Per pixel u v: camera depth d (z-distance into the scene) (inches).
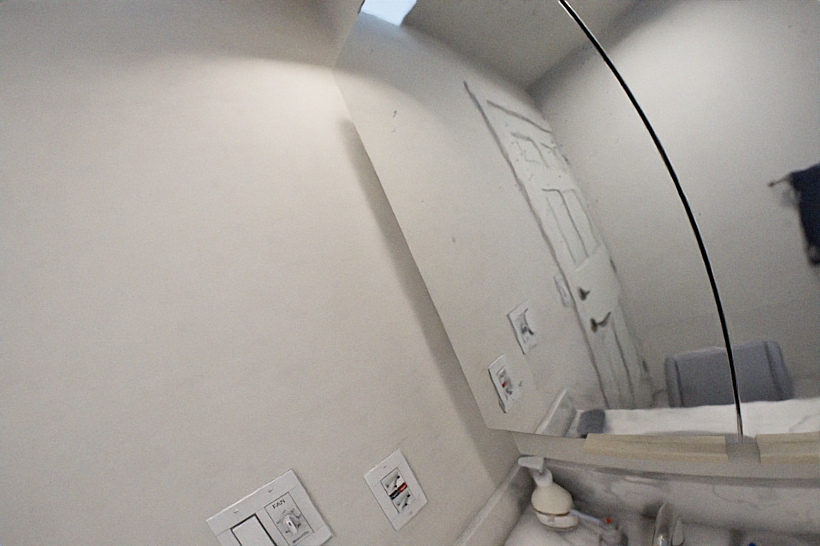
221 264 11.92
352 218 17.57
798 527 5.95
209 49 13.72
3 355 5.21
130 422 7.78
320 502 11.35
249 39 15.96
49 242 7.08
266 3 17.91
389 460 14.05
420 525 13.93
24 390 5.48
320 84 19.17
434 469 15.78
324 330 14.37
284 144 15.82
